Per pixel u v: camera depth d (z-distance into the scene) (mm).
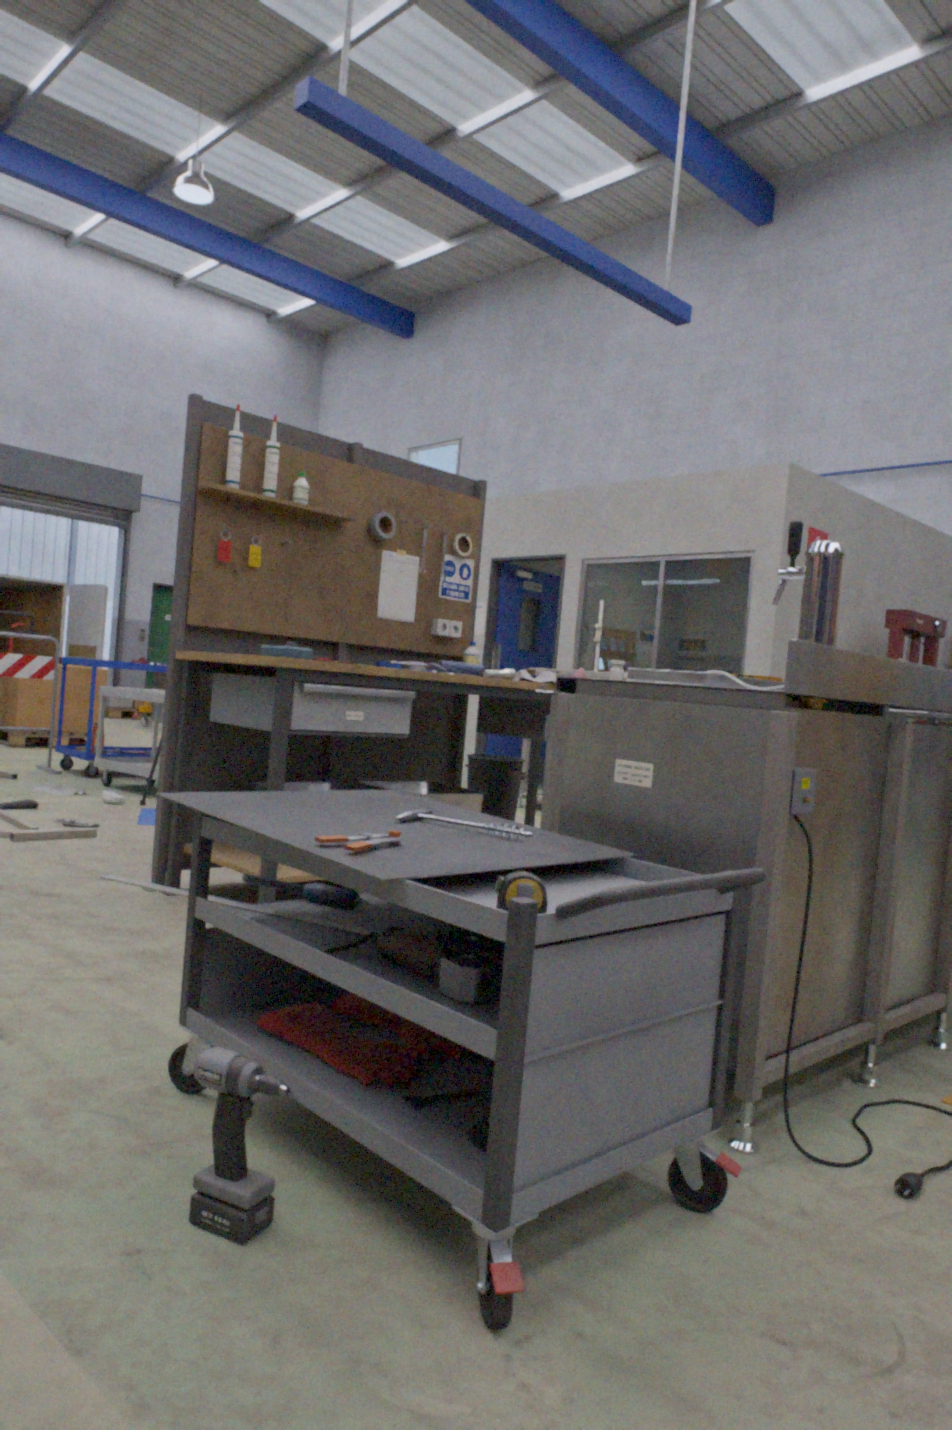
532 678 4053
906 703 2210
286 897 3653
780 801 1839
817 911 2070
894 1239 1596
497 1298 1250
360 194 11417
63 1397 1103
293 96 9592
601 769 2152
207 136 10344
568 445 12213
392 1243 1461
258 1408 1112
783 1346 1301
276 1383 1153
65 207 12357
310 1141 1759
